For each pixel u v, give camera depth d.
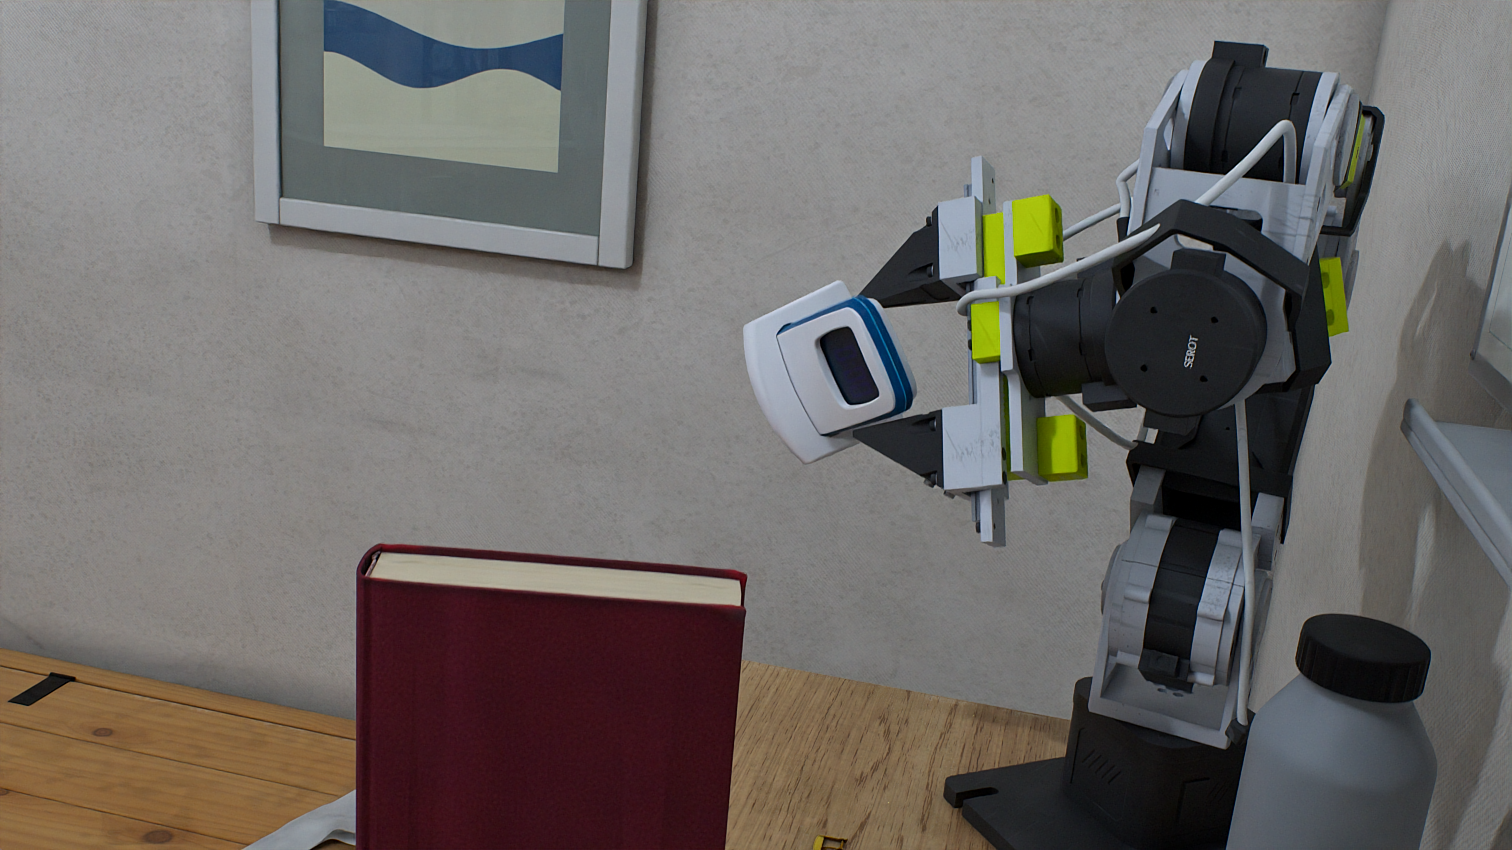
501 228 1.481
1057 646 1.481
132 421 1.685
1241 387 0.593
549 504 1.580
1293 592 1.280
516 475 1.581
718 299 1.472
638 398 1.522
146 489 1.705
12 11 1.583
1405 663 0.556
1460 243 0.875
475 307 1.540
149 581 1.739
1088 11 1.314
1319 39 1.274
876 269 1.424
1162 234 0.605
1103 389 0.702
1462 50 0.946
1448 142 0.946
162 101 1.567
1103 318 0.686
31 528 1.762
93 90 1.584
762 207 1.436
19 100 1.610
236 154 1.562
